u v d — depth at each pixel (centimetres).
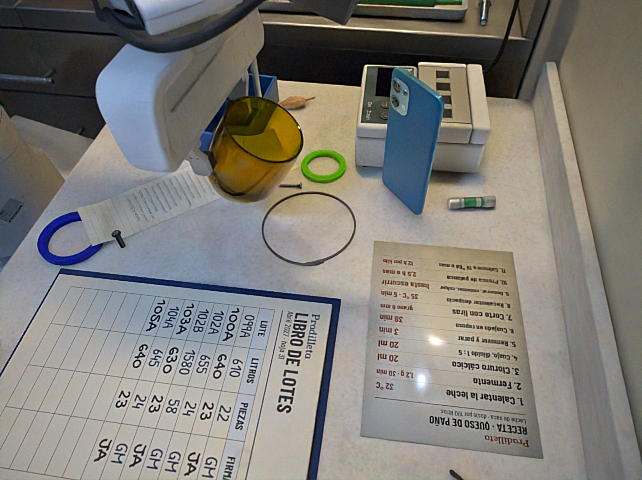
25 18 88.7
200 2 29.2
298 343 45.4
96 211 57.0
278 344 45.4
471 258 51.9
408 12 78.9
